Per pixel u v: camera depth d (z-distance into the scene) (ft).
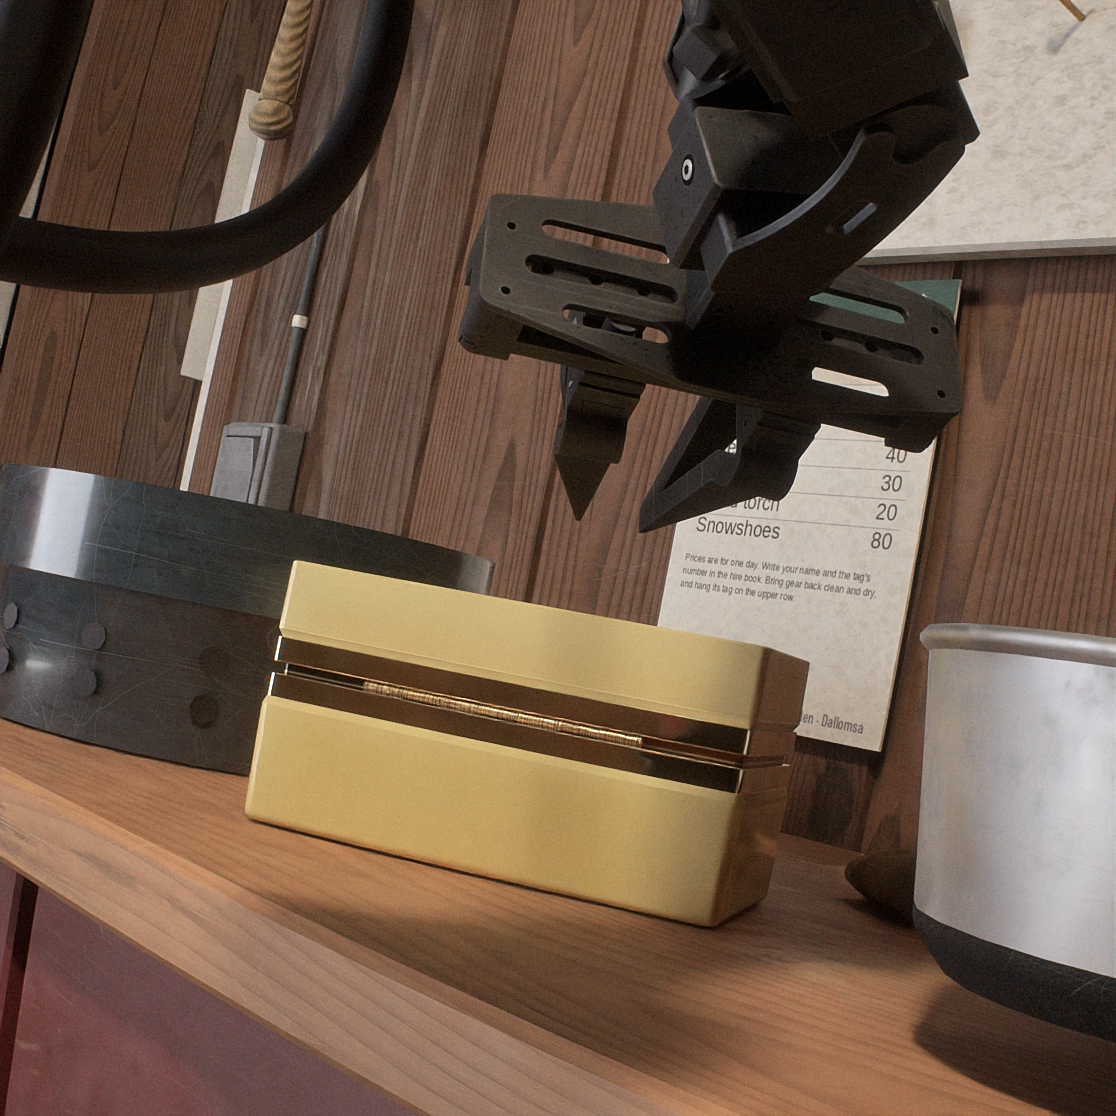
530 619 1.577
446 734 1.588
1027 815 0.953
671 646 1.537
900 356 1.673
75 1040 1.549
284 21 3.753
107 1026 1.504
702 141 1.371
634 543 3.212
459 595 1.600
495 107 3.867
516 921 1.360
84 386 7.775
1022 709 0.964
